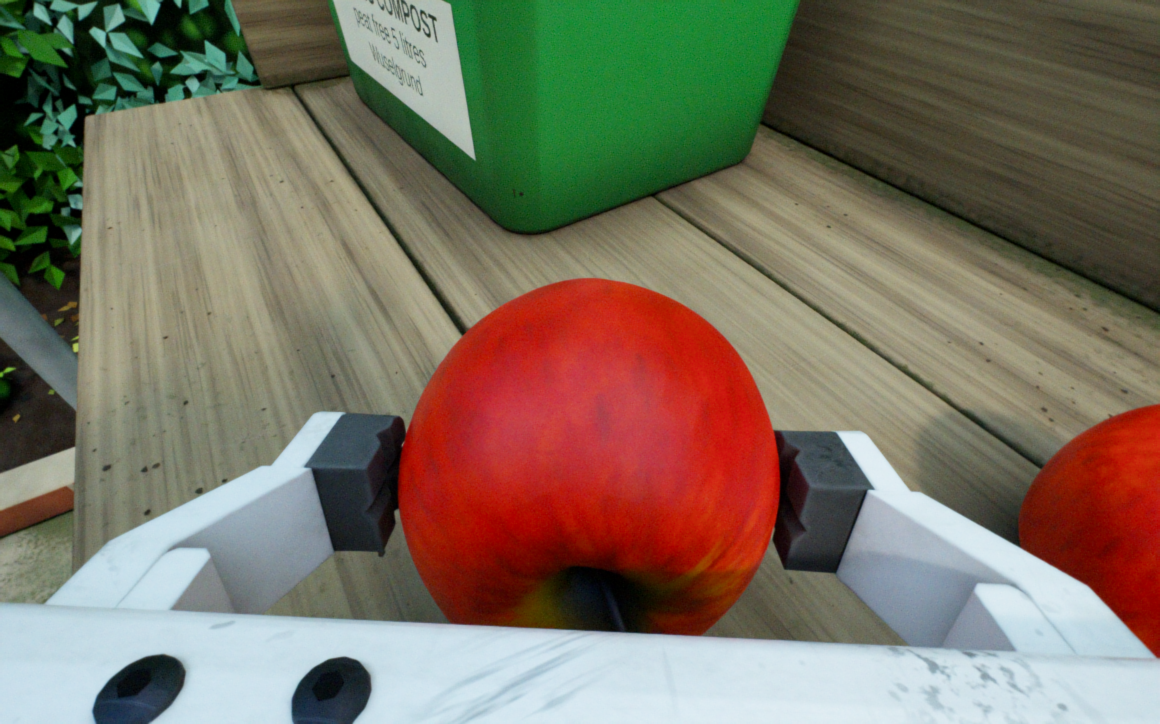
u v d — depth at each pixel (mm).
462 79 235
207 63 1334
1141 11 206
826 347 219
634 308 79
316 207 294
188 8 1303
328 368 209
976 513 168
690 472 67
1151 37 207
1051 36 231
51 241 1408
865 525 79
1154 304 234
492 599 76
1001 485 175
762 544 78
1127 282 239
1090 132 231
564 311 79
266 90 414
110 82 1307
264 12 383
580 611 81
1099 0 215
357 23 321
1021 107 248
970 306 238
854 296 242
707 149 302
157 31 1303
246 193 304
